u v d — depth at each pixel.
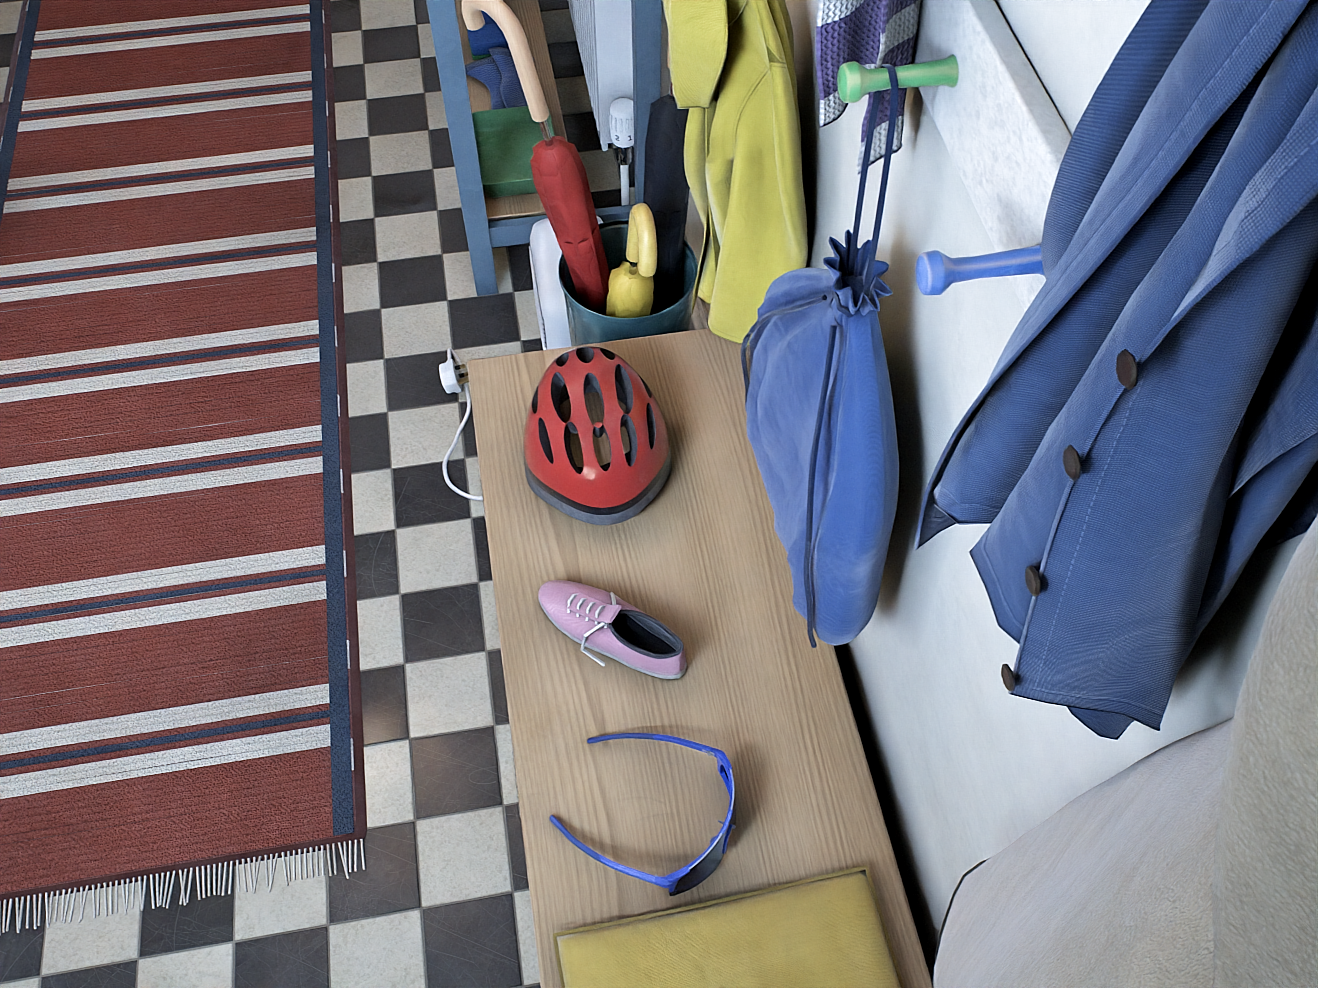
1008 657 0.883
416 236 2.316
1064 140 0.668
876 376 0.931
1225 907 0.256
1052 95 0.691
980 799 0.990
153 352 2.139
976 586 0.927
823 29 0.838
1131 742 0.710
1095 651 0.531
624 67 2.072
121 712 1.751
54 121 2.494
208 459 2.007
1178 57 0.374
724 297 1.323
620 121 2.080
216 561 1.896
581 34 2.225
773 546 1.381
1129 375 0.397
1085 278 0.426
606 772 1.228
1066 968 0.383
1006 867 0.662
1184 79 0.371
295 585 1.873
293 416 2.059
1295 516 0.518
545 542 1.383
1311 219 0.361
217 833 1.651
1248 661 0.578
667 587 1.350
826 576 1.029
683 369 1.529
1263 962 0.252
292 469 1.996
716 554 1.375
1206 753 0.397
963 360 0.886
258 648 1.810
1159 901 0.338
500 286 2.243
